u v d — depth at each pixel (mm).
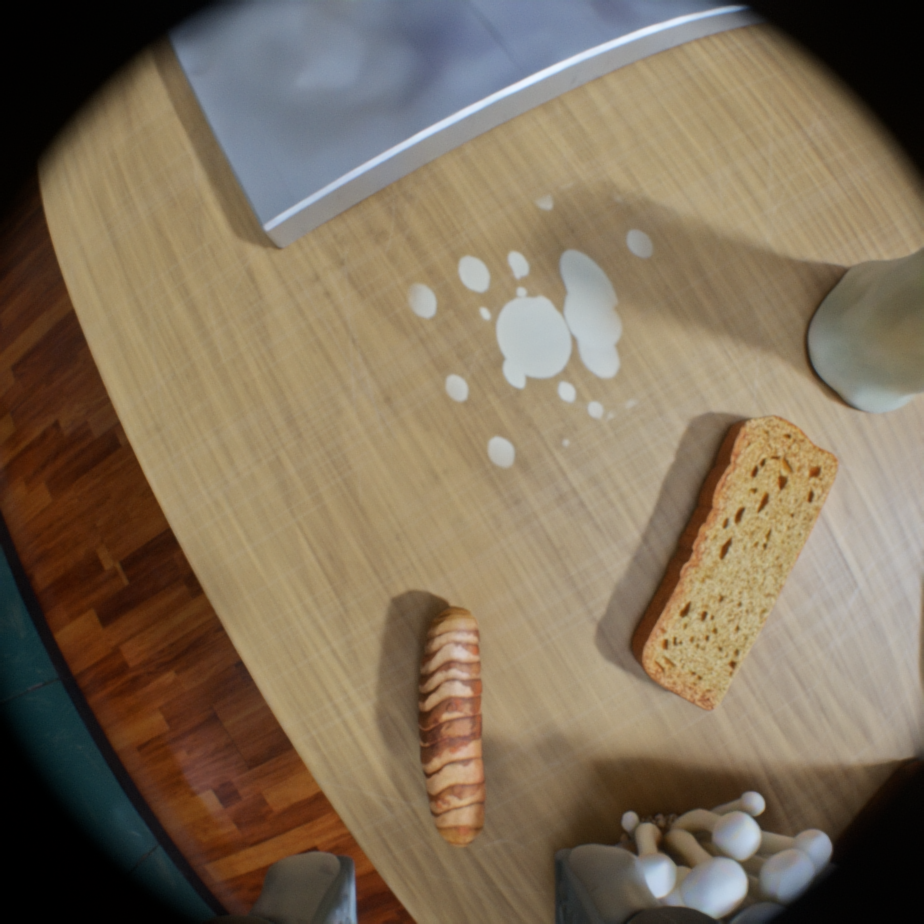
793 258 175
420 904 175
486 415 180
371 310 184
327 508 182
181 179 191
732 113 179
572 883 62
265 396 185
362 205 186
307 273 186
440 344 182
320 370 184
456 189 184
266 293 187
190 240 190
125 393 189
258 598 183
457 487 180
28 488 1170
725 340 176
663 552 175
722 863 112
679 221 178
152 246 191
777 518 159
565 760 174
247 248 188
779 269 176
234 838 1105
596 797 173
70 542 1156
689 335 177
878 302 139
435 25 168
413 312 183
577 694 175
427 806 176
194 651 1126
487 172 183
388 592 180
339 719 179
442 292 183
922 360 135
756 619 158
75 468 1161
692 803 171
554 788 174
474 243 183
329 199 173
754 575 159
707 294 177
